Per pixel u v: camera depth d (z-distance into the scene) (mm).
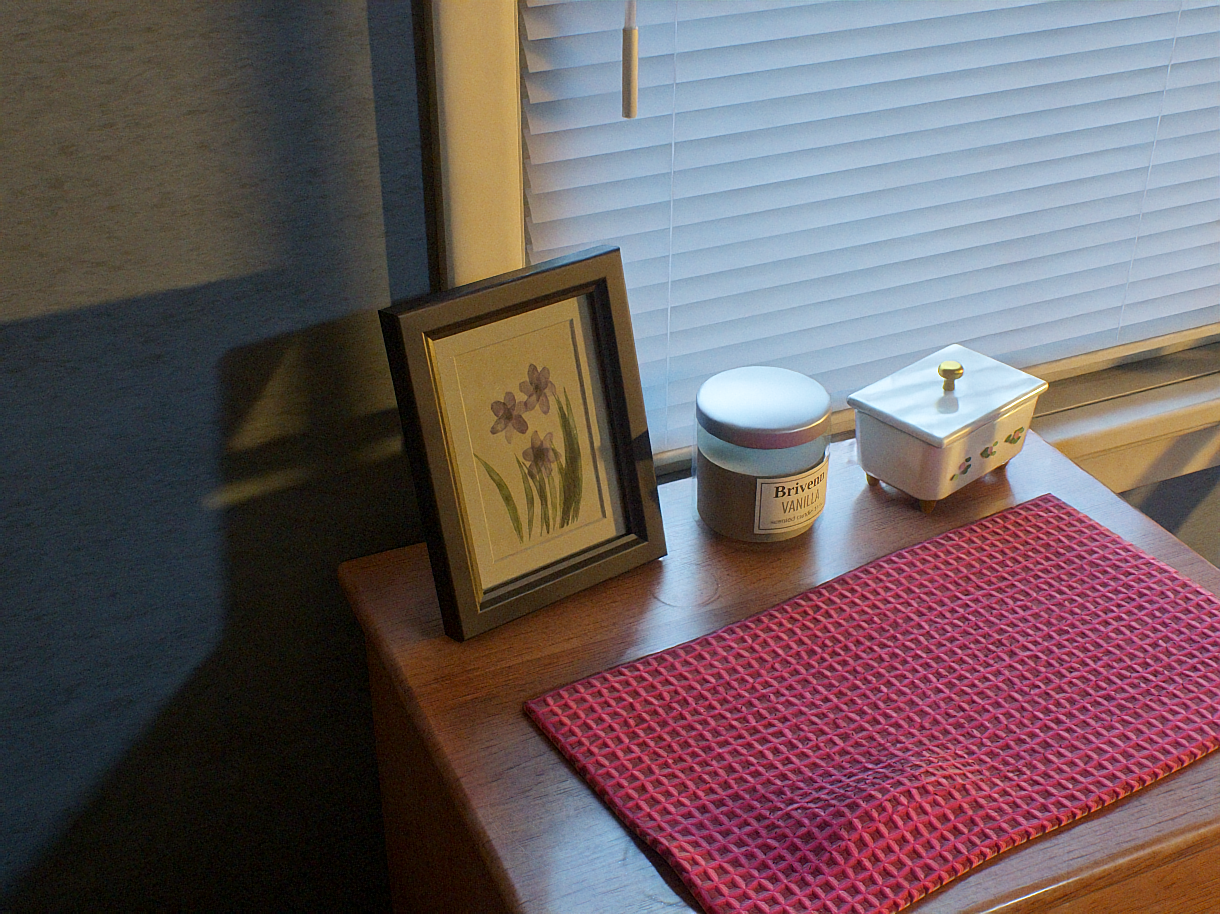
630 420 1016
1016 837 831
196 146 938
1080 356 1347
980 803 851
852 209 1179
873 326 1244
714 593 1028
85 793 1131
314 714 1183
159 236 955
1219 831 849
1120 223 1305
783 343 1216
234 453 1048
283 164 966
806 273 1188
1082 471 1158
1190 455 1440
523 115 1067
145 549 1055
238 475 1057
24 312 943
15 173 902
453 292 937
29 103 887
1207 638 978
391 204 1008
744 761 884
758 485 1037
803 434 1025
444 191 1003
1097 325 1346
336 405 1062
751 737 901
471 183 1007
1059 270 1295
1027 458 1174
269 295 1004
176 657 1107
